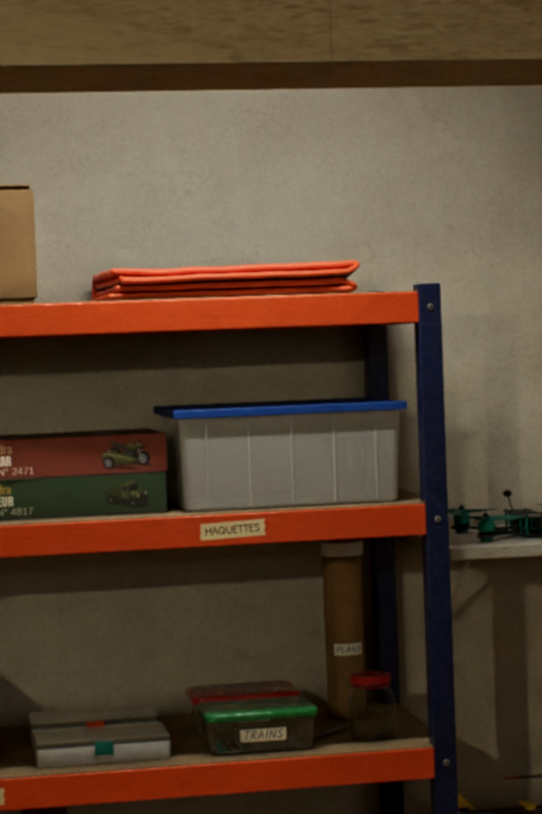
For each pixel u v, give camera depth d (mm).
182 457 3291
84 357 3259
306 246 3318
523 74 2043
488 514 3118
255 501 3083
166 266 3279
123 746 2988
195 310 2875
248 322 2889
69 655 3267
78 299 3255
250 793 3325
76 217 3251
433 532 2943
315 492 3221
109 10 1858
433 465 2940
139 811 3294
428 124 3348
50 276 3246
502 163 3372
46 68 1872
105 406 3267
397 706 3285
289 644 3330
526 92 3376
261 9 1883
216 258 3292
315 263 2939
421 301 2931
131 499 2925
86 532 2856
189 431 3292
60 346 3252
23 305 2833
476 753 3390
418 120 3345
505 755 3399
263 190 3303
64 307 2842
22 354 3242
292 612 3329
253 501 3084
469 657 3384
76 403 3259
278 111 3304
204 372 3294
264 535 2900
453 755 2957
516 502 3391
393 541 3308
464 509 3259
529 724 3405
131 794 2877
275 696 3092
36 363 3246
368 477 3328
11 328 2830
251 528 2896
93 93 3251
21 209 2892
